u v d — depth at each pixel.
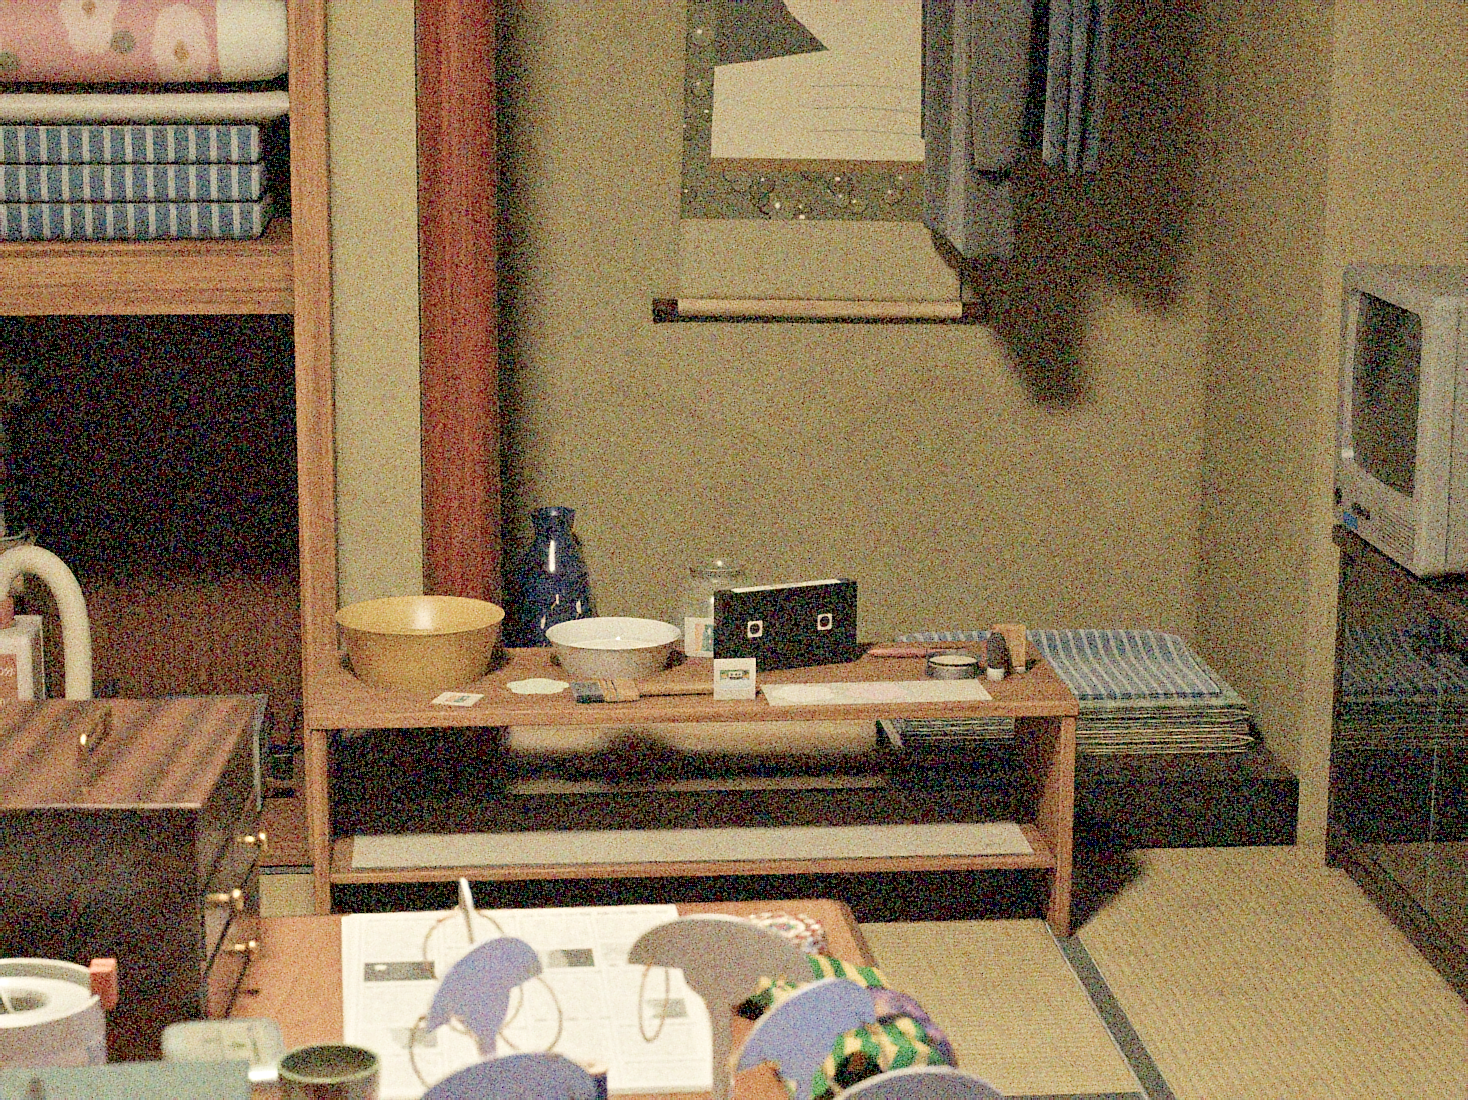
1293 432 4.205
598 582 4.676
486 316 3.980
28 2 3.962
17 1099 1.850
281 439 4.837
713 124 4.529
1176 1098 3.305
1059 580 4.743
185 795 2.273
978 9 4.054
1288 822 4.207
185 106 4.041
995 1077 3.362
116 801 2.256
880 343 4.640
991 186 4.165
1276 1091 3.326
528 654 3.973
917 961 3.732
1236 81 4.488
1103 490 4.720
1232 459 4.541
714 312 4.576
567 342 4.595
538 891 3.989
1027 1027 3.514
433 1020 1.958
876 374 4.649
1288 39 4.204
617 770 4.202
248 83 4.087
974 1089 1.796
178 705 2.529
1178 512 4.738
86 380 4.789
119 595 4.864
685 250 4.563
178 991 2.280
